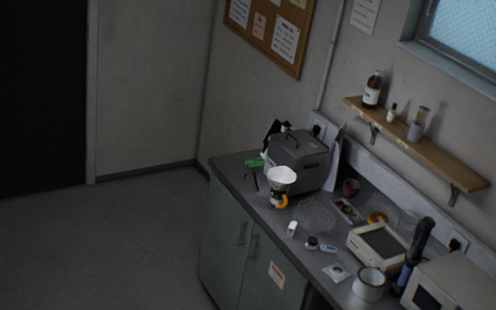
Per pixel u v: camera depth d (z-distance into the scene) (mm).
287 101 3136
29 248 3276
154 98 3760
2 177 3512
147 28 3469
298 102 3053
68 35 3256
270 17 3121
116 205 3721
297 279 2307
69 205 3650
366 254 2231
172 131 3977
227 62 3610
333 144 2548
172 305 3084
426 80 2303
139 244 3446
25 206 3576
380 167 2541
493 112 2064
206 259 3007
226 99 3697
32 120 3417
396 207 2546
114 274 3210
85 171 3804
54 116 3478
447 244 2273
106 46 3394
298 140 2571
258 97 3374
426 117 2255
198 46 3721
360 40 2584
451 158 2231
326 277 2173
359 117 2673
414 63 2341
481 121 2114
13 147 3445
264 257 2499
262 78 3306
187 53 3707
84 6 3214
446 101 2236
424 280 1974
